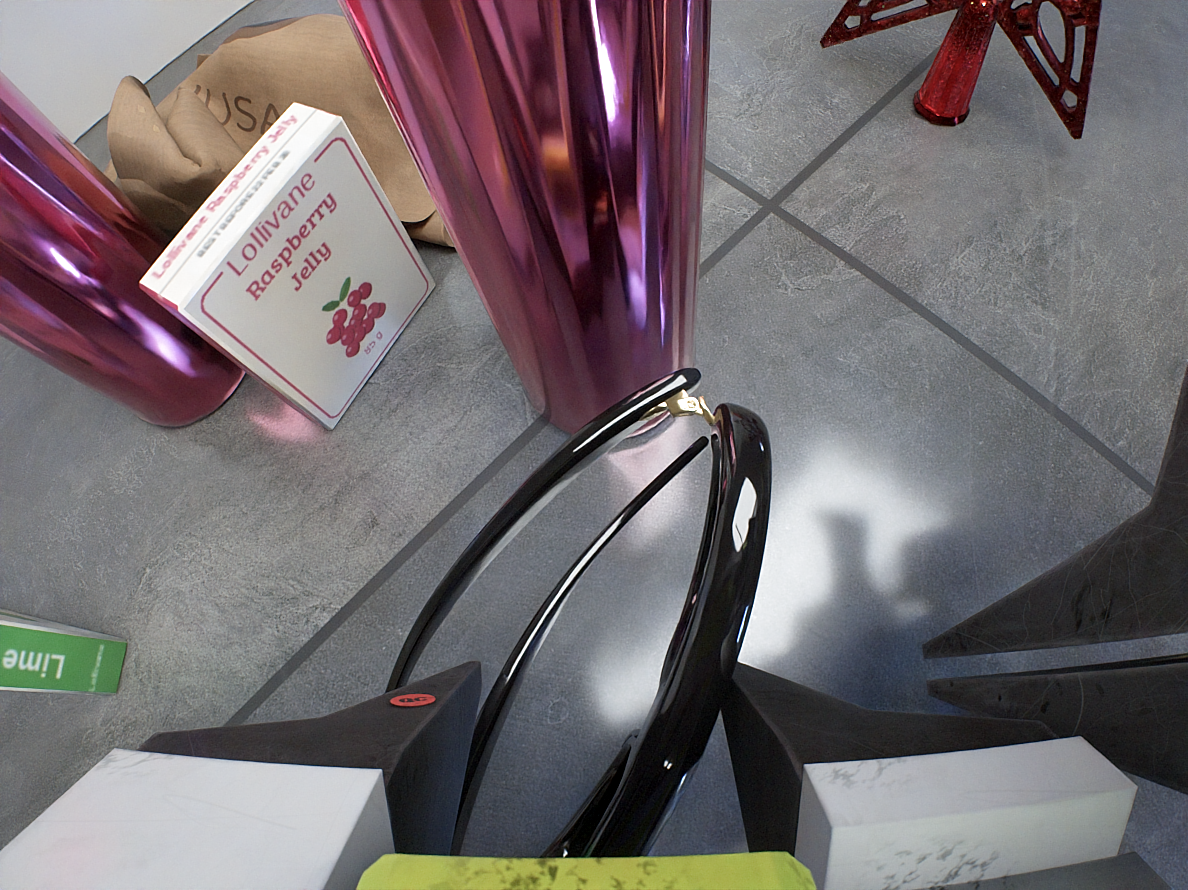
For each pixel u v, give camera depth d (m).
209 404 0.253
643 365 0.187
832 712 0.094
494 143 0.104
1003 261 0.245
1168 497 0.073
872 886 0.064
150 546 0.242
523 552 0.226
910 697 0.197
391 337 0.256
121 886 0.052
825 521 0.219
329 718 0.094
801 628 0.208
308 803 0.067
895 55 0.289
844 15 0.258
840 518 0.219
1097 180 0.255
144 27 0.326
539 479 0.136
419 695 0.107
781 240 0.258
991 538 0.210
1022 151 0.263
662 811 0.109
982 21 0.224
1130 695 0.074
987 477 0.218
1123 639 0.076
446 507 0.235
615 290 0.148
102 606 0.236
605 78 0.095
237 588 0.233
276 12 0.355
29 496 0.257
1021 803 0.063
